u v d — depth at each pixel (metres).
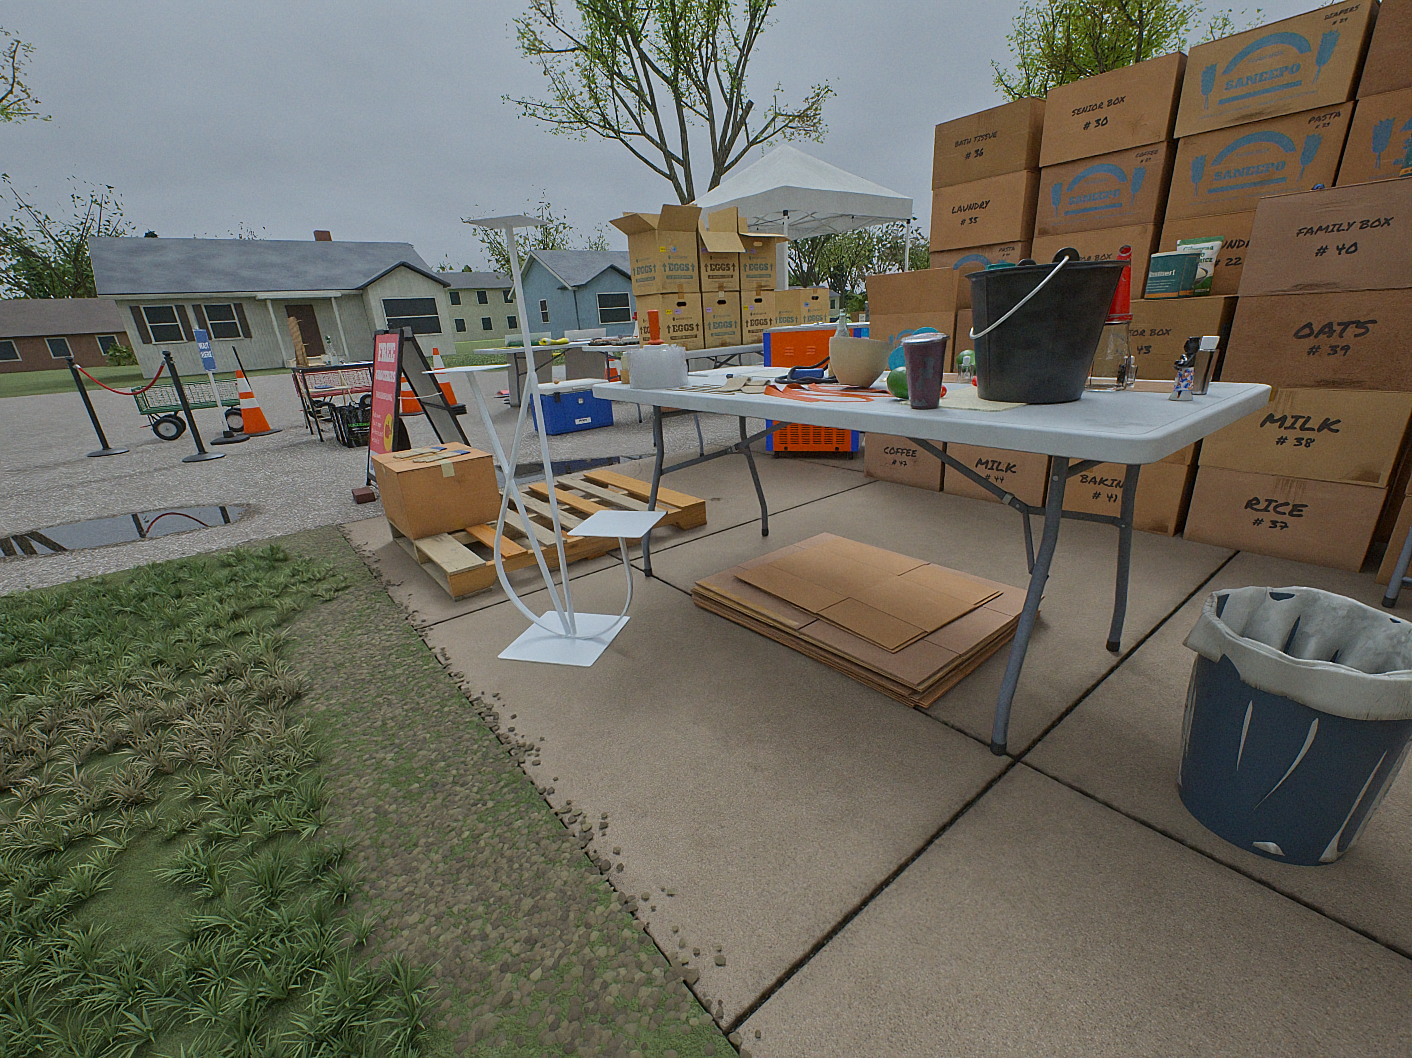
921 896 1.050
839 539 2.423
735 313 4.412
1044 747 1.378
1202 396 1.269
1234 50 2.291
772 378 2.123
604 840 1.203
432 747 1.496
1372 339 1.926
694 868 1.130
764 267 4.467
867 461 3.603
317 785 1.348
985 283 1.257
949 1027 0.858
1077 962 0.931
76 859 1.230
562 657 1.865
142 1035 0.899
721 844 1.178
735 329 4.447
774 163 7.847
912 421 1.251
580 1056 0.847
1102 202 2.737
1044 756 1.351
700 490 3.586
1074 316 1.198
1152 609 1.943
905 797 1.263
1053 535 1.249
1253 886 1.032
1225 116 2.356
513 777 1.381
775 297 5.019
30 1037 0.901
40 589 2.675
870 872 1.100
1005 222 3.063
